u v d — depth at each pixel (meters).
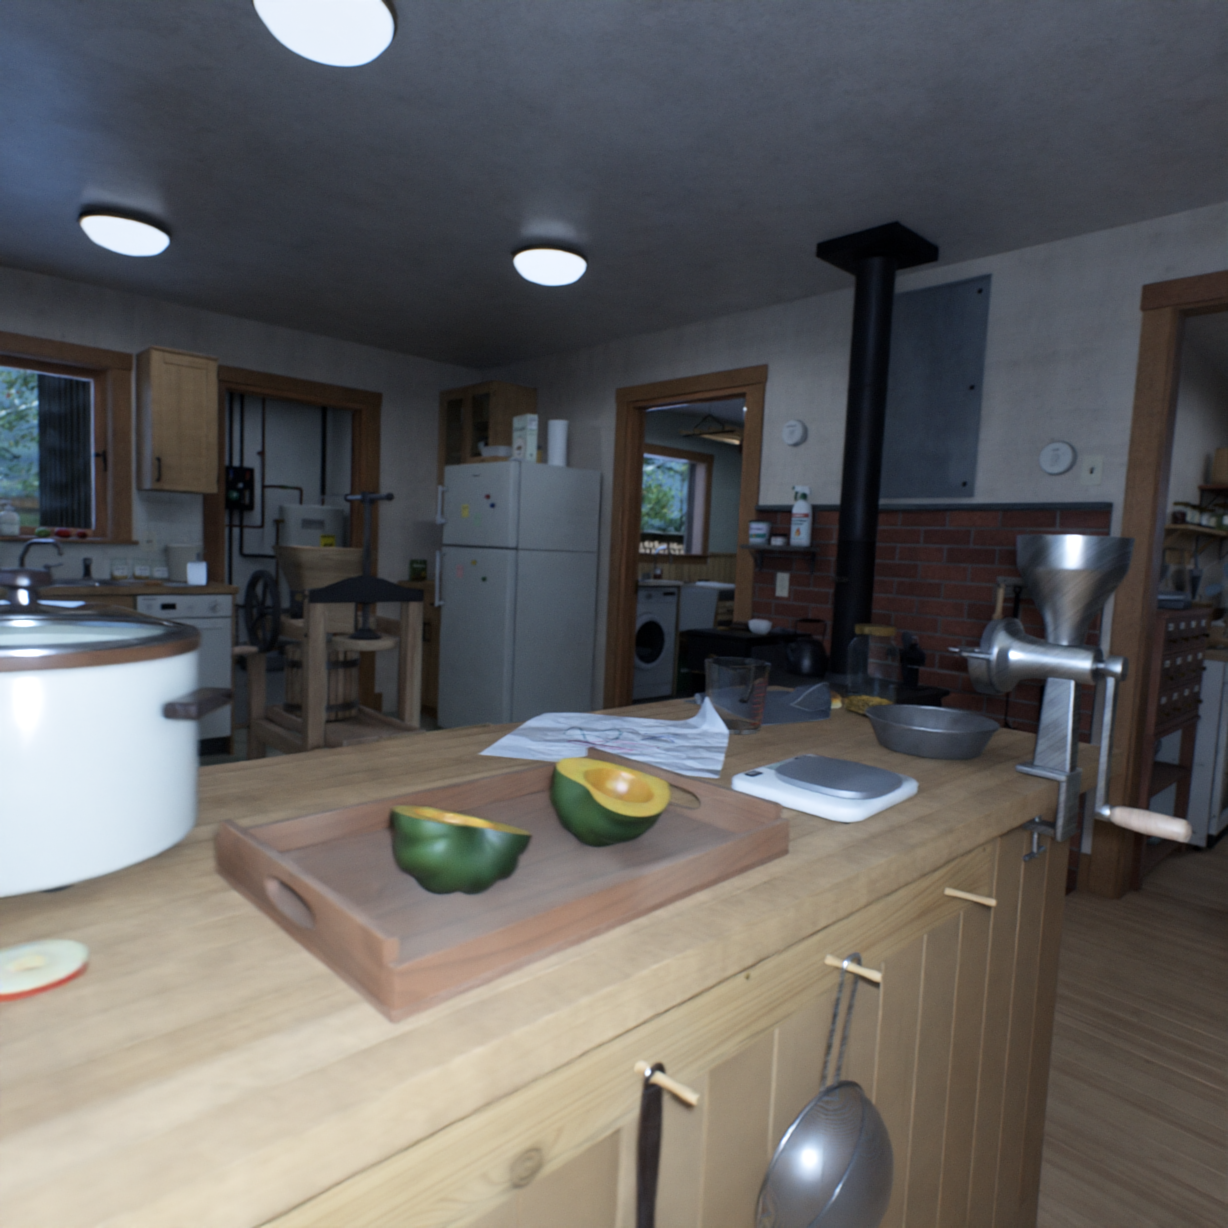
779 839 0.796
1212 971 2.484
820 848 0.832
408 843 0.647
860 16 1.858
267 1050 0.469
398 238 3.361
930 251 3.145
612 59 2.062
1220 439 5.113
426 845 0.636
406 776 1.016
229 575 7.176
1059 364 3.086
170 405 4.253
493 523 4.586
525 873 0.718
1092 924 2.769
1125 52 1.949
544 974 0.565
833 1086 0.835
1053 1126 1.764
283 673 6.932
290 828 0.742
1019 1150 1.349
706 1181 0.750
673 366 4.523
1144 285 2.864
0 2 1.958
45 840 0.622
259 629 3.432
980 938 1.153
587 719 1.393
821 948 0.816
